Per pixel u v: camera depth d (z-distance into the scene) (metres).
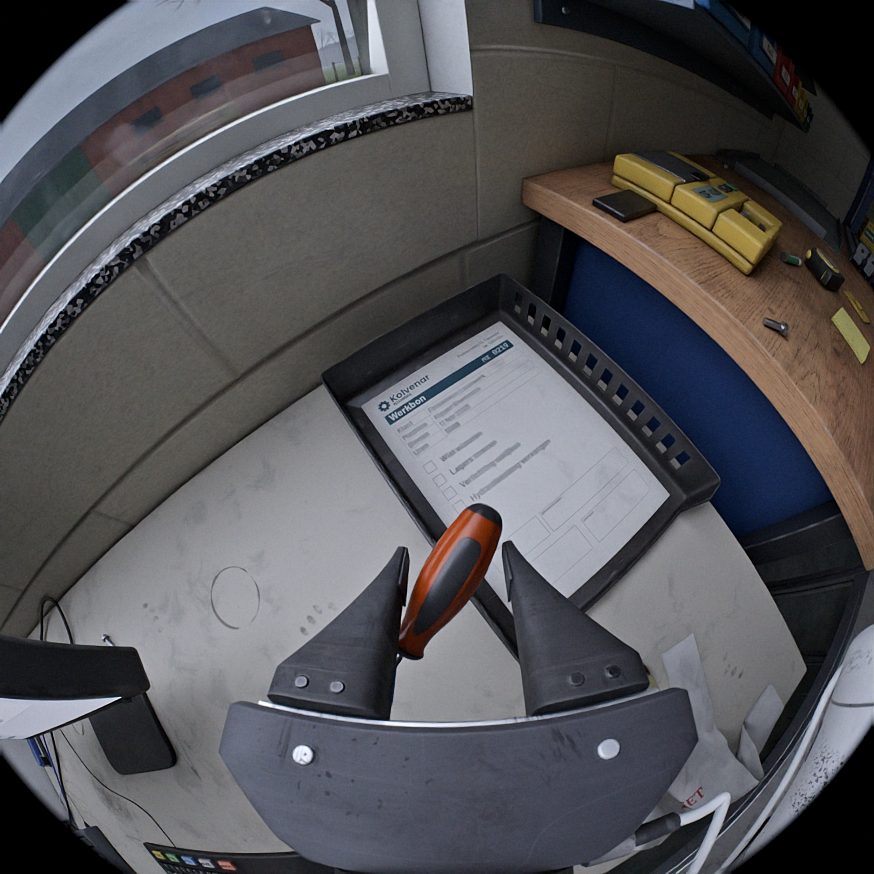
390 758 0.058
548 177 0.329
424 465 0.355
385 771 0.054
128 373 0.239
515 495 0.330
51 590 0.300
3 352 0.146
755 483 0.320
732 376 0.295
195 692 0.268
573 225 0.322
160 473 0.351
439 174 0.282
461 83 0.209
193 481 0.386
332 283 0.324
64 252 0.153
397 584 0.128
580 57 0.195
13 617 0.237
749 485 0.332
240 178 0.186
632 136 0.334
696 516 0.296
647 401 0.298
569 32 0.158
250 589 0.321
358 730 0.065
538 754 0.054
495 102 0.229
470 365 0.401
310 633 0.297
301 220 0.249
